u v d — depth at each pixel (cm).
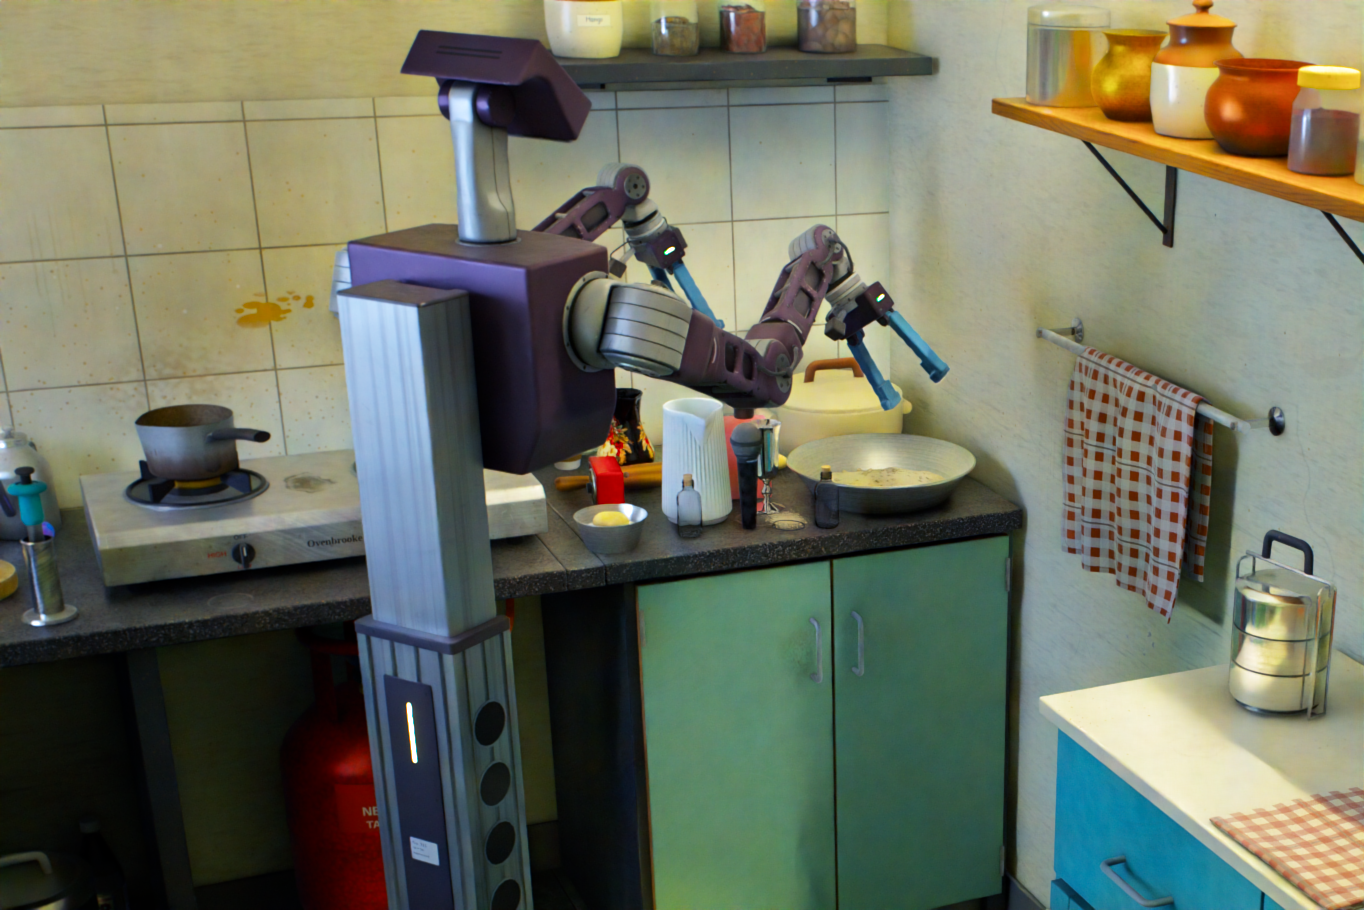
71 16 305.5
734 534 329.1
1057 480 335.5
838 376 372.8
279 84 322.3
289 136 325.3
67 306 319.1
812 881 355.1
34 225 312.8
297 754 326.1
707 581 324.6
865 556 336.5
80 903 309.3
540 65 247.7
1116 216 304.3
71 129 310.5
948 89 347.8
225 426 304.6
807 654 338.1
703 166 358.7
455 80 252.0
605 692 341.5
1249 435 281.7
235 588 299.3
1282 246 267.2
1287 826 219.5
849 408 361.4
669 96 351.4
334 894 331.4
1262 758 236.7
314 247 333.1
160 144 316.9
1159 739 240.7
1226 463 288.2
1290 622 242.3
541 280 248.2
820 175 369.5
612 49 329.9
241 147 322.5
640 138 351.7
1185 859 226.5
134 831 354.8
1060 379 328.7
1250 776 232.1
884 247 380.5
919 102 359.0
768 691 337.1
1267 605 242.0
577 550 319.5
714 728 334.9
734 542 325.5
